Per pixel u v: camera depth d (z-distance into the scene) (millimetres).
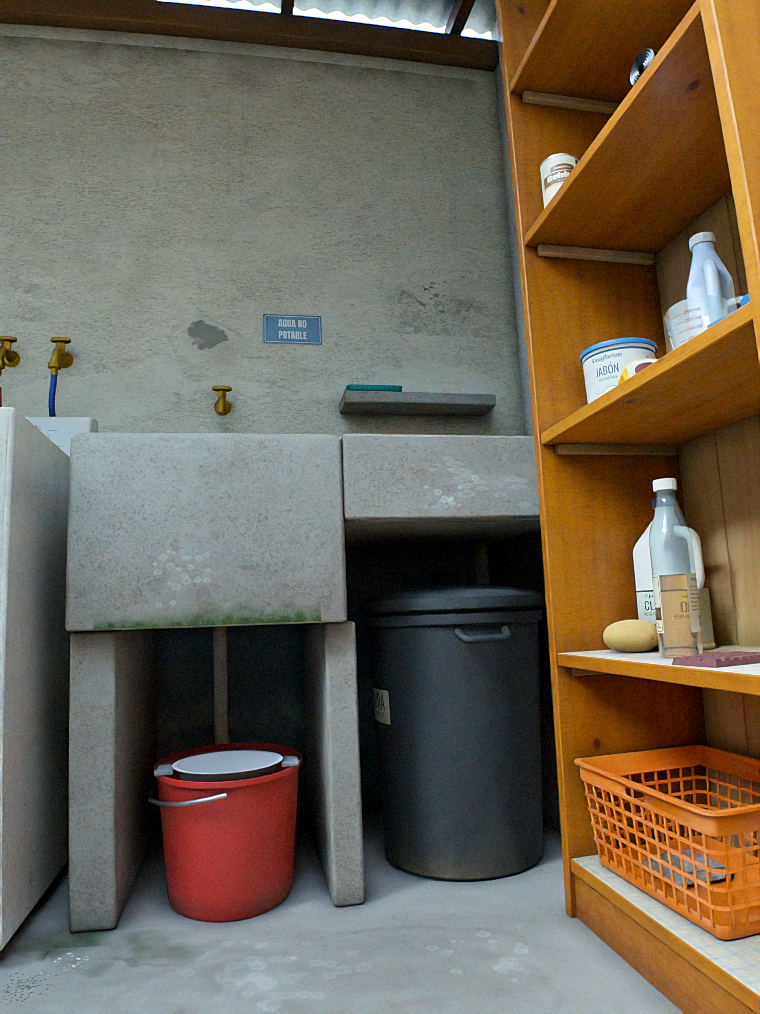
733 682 744
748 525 1109
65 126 1933
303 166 2058
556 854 1422
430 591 1391
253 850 1181
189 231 1955
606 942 1021
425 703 1351
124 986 948
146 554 1199
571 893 1125
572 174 1103
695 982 806
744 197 709
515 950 1021
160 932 1121
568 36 1215
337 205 2058
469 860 1300
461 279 2098
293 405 1932
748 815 825
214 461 1248
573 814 1147
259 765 1340
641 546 1163
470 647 1347
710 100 918
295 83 2099
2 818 1022
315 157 2070
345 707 1262
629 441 1241
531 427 2009
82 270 1877
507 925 1107
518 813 1339
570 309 1303
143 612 1182
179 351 1893
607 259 1328
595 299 1317
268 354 1941
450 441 1342
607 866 1071
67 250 1877
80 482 1196
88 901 1126
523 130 1350
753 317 702
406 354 2023
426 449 1330
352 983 946
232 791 1171
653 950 897
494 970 965
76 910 1120
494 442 1360
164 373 1876
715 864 1040
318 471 1282
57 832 1314
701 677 799
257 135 2045
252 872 1177
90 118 1952
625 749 1184
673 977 850
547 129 1362
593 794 1130
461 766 1321
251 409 1907
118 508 1202
